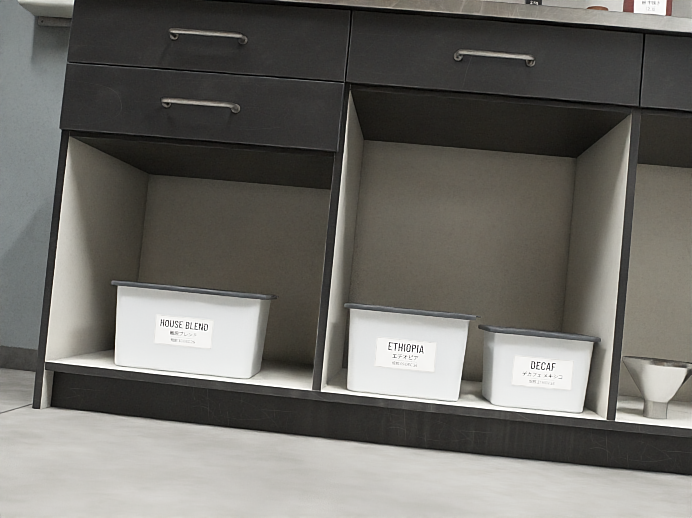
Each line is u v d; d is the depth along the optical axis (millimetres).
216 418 1780
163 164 2101
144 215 2331
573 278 2153
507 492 1404
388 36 1719
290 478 1359
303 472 1413
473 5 1687
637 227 2242
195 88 1742
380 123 2057
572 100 1690
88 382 1802
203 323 1790
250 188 2318
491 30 1705
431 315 1730
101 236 2020
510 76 1698
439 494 1345
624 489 1511
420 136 2174
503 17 1686
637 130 1696
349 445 1703
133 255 2269
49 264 1768
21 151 2375
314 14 1731
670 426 1667
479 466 1609
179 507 1123
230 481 1299
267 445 1619
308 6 1735
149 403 1791
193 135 1738
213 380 1734
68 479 1208
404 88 1732
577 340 1723
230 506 1154
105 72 1756
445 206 2279
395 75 1714
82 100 1757
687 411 1975
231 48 1740
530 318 2251
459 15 1701
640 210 2243
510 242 2263
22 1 2265
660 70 1678
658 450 1715
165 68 1750
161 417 1788
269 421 1772
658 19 1661
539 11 1678
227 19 1743
